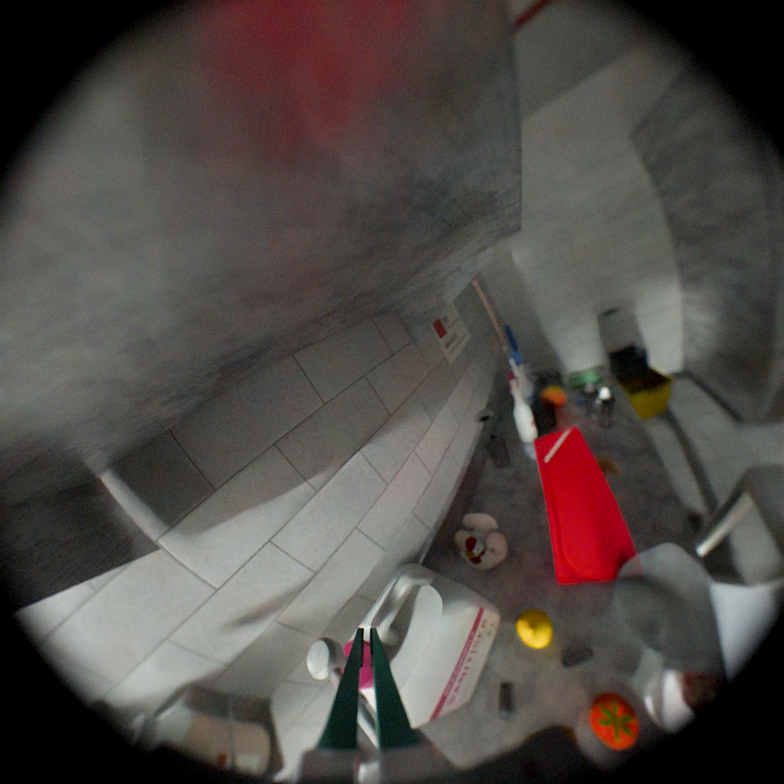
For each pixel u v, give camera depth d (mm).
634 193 439
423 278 274
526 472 441
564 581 168
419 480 383
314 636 146
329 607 181
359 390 335
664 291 593
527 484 408
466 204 98
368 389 349
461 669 90
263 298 88
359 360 350
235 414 192
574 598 142
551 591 174
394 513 318
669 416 634
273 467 209
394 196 67
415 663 84
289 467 223
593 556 165
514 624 158
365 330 376
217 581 112
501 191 92
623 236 632
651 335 774
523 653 111
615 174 448
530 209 924
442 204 89
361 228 81
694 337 489
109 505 59
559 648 92
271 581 152
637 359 856
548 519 288
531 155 678
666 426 618
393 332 434
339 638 164
